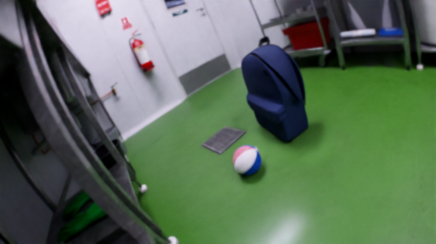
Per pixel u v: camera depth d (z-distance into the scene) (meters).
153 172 1.024
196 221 0.587
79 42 1.524
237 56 2.784
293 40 1.493
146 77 2.038
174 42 2.188
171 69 2.203
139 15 1.882
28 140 0.744
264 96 0.792
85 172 0.278
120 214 0.319
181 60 2.271
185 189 0.780
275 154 0.745
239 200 0.607
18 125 0.673
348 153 0.542
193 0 2.258
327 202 0.432
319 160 0.594
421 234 0.137
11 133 0.559
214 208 0.617
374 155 0.460
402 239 0.179
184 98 2.347
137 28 1.896
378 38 0.810
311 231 0.379
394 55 0.925
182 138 1.295
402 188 0.292
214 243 0.476
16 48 0.150
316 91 1.059
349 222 0.335
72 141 0.281
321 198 0.456
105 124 1.805
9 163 0.441
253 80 0.802
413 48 0.805
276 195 0.556
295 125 0.739
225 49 2.639
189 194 0.739
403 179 0.310
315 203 0.453
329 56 1.534
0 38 0.094
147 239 0.328
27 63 0.192
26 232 0.312
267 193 0.581
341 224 0.345
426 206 0.180
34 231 0.370
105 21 1.660
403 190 0.284
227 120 1.251
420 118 0.407
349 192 0.414
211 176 0.795
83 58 1.581
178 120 1.691
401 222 0.218
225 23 2.593
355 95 0.812
